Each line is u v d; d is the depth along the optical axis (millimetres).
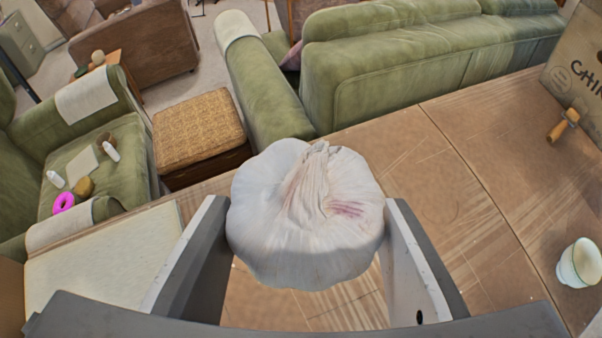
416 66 601
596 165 456
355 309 360
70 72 2105
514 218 412
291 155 82
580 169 454
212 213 86
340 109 625
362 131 528
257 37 987
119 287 358
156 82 1722
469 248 393
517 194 436
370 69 568
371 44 586
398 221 83
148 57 1543
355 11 587
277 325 353
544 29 711
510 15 727
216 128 1077
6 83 705
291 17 986
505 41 660
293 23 1060
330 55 568
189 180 1107
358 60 562
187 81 1792
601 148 471
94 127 1011
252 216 75
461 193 447
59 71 2162
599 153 474
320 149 69
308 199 68
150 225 416
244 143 1111
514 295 340
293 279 76
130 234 407
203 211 87
